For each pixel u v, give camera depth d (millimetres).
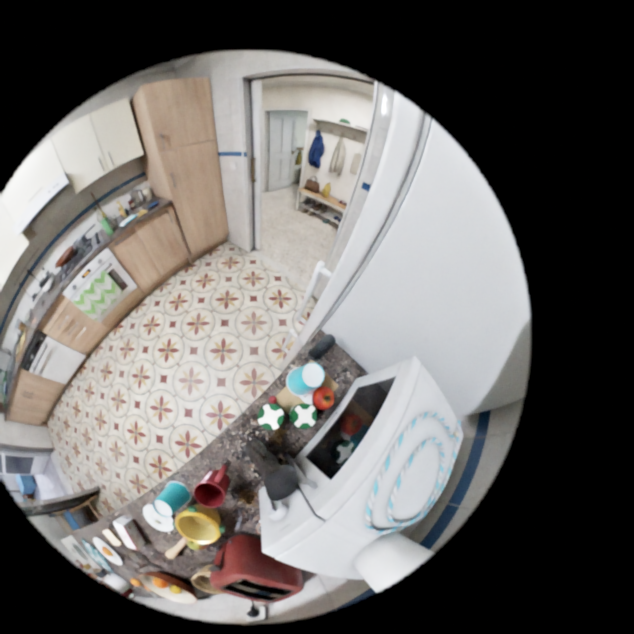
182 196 1159
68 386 1337
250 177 1132
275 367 1415
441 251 123
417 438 161
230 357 1465
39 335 732
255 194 1317
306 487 223
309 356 502
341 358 504
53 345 930
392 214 169
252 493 342
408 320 267
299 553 103
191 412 1282
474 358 121
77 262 889
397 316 290
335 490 162
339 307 440
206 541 214
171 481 363
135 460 1075
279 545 117
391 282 257
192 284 1818
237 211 1544
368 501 130
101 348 1543
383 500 126
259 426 437
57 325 910
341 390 463
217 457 401
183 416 1267
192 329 1587
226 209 1630
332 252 1137
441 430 151
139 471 1031
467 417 152
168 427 1225
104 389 1348
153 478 1016
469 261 77
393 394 225
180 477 371
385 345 372
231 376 1398
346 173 1500
